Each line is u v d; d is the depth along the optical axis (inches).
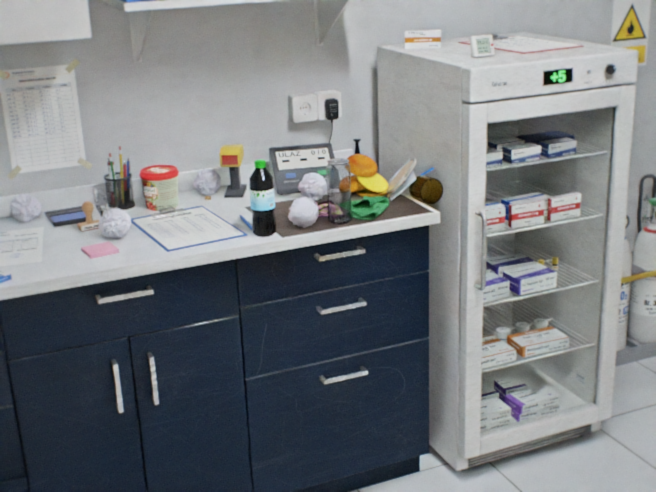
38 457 93.83
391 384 108.67
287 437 105.08
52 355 91.23
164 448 99.26
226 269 95.87
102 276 89.21
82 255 93.26
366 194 108.27
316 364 103.74
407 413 110.89
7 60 102.30
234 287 96.84
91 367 93.22
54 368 91.70
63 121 106.59
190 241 95.61
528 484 114.14
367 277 102.95
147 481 99.64
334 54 117.39
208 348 97.80
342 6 107.54
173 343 96.02
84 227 100.33
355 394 107.05
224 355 98.80
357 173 107.95
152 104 110.11
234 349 99.06
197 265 94.45
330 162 98.33
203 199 110.57
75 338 91.60
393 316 105.95
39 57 103.53
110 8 104.99
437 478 116.05
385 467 115.07
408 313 106.65
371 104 121.52
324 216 102.46
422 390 110.76
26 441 92.81
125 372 94.85
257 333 99.59
